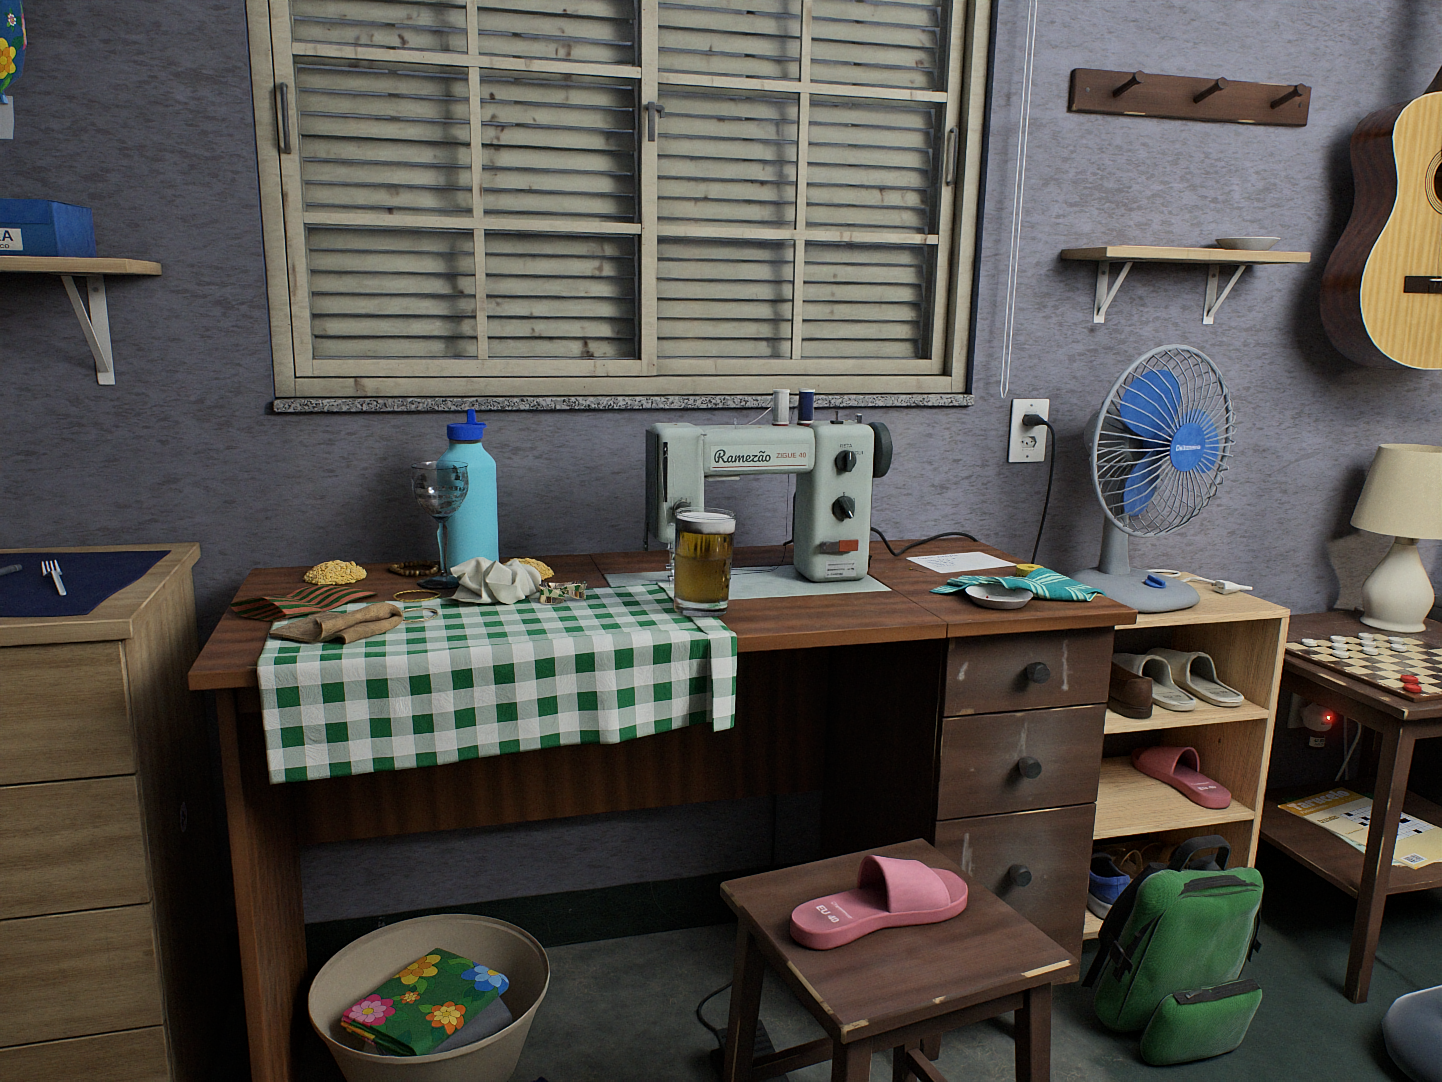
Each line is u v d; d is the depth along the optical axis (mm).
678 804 1928
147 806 1374
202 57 1555
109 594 1379
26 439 1605
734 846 2068
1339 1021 1840
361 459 1734
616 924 2040
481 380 1777
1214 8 1942
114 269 1410
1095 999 1786
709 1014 1832
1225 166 2018
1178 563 2189
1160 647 2224
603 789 1884
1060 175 1937
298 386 1706
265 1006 1398
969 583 1585
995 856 1610
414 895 1922
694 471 1558
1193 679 2081
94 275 1540
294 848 1735
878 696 1750
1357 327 1970
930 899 1280
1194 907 1665
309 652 1295
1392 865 1961
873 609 1517
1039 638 1545
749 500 1921
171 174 1577
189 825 1597
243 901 1335
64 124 1530
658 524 1568
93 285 1580
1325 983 1943
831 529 1631
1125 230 1994
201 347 1638
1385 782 1800
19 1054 1370
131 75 1537
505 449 1790
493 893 1961
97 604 1335
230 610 1462
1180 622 1867
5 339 1569
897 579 1684
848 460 1594
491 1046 1558
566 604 1514
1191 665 2128
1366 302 1943
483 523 1658
